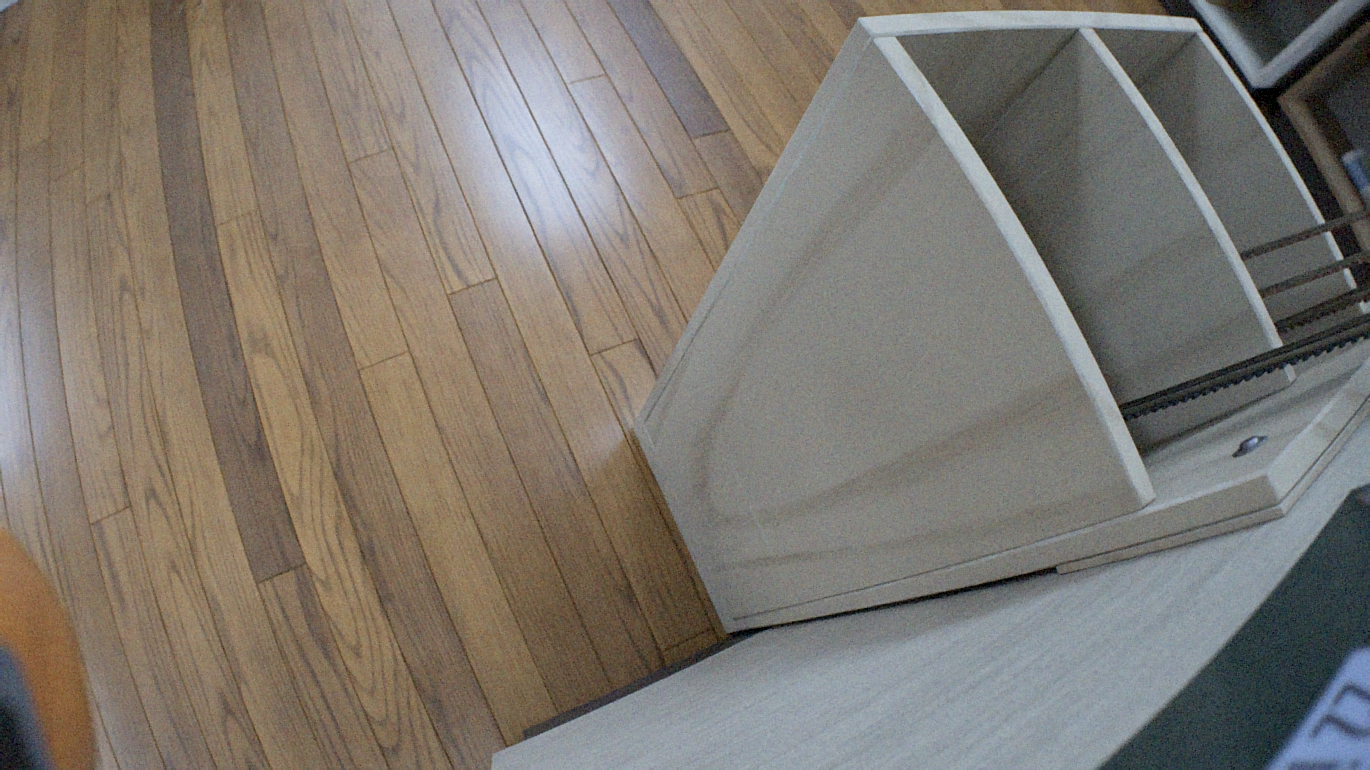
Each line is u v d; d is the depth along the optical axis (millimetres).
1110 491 247
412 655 703
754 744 274
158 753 623
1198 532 211
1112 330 375
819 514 479
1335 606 90
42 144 751
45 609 70
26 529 644
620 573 760
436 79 870
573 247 841
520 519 756
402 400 763
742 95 945
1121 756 98
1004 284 263
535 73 897
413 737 683
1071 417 254
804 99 963
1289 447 183
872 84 281
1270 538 168
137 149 775
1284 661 88
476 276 812
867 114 293
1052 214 384
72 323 709
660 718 435
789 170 364
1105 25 313
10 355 683
